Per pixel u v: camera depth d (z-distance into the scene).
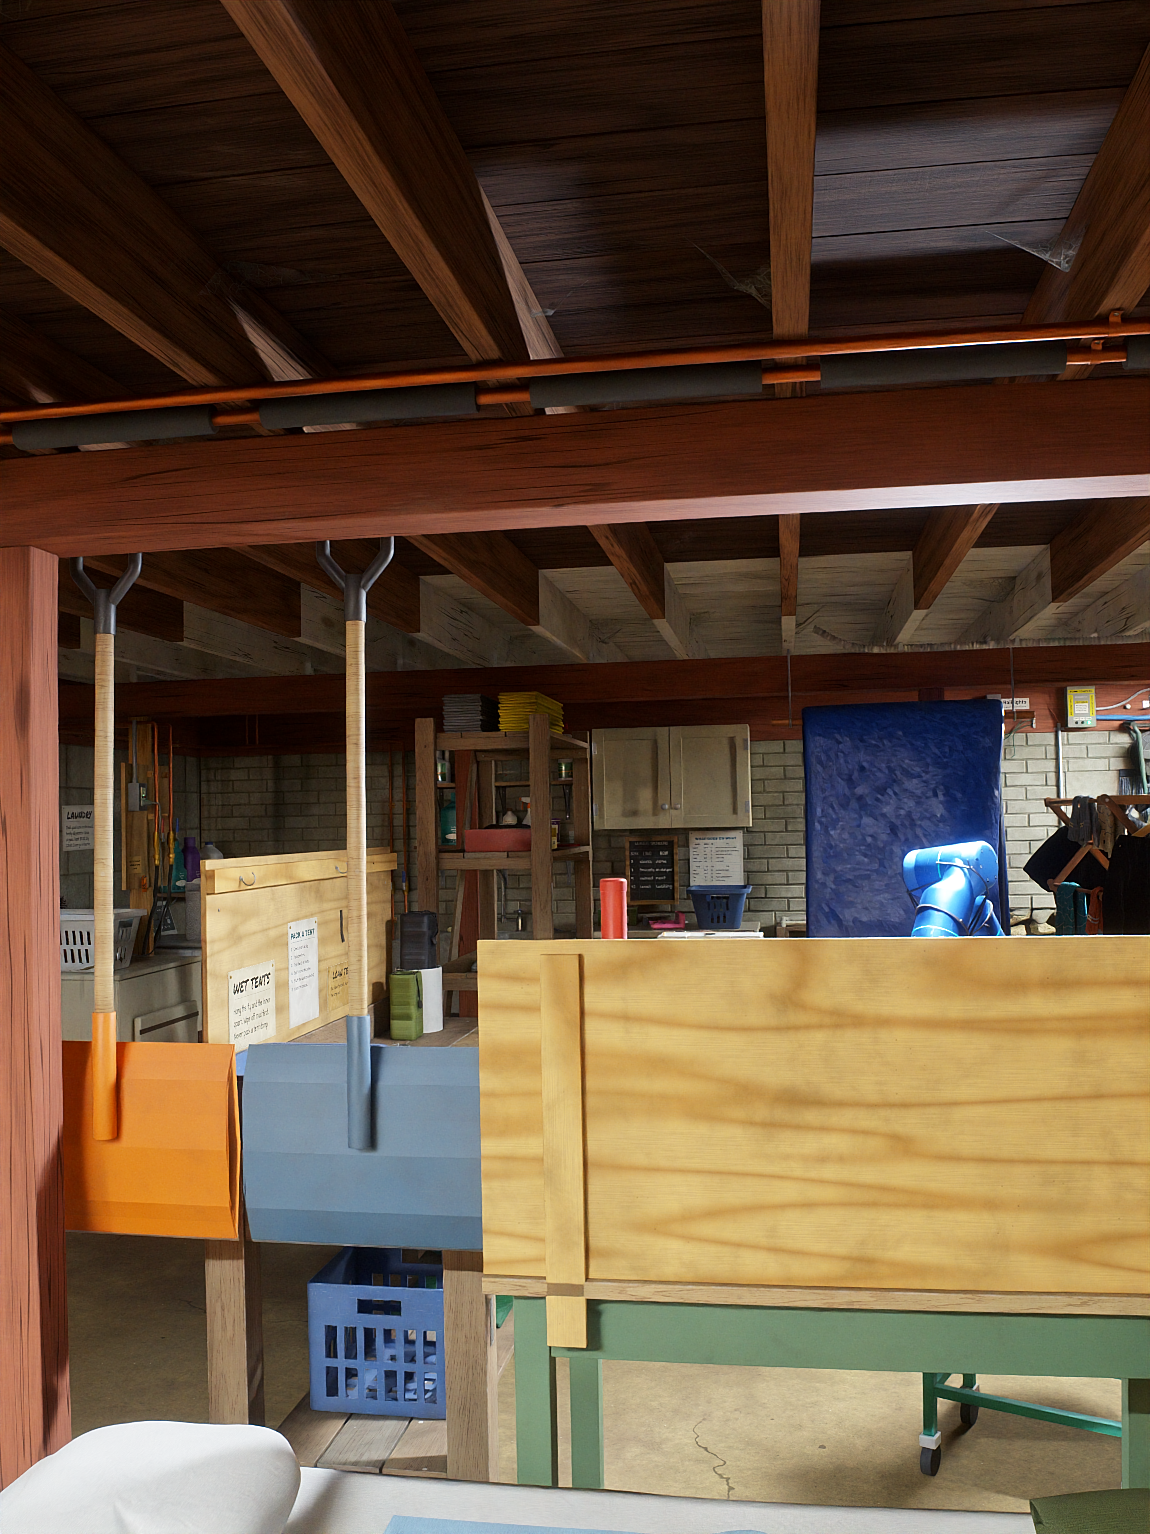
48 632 2.185
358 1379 2.725
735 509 2.002
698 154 1.550
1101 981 1.811
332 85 1.068
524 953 1.952
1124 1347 1.818
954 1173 1.837
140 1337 3.596
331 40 1.064
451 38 1.304
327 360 2.220
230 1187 2.223
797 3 0.966
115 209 1.501
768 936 6.733
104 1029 2.227
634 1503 1.756
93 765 6.161
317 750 7.178
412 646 5.554
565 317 2.063
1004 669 4.862
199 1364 3.410
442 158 1.425
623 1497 1.769
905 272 1.902
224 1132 2.220
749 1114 1.888
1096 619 4.947
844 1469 2.788
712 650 6.253
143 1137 2.244
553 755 5.054
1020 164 1.579
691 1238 1.896
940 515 3.225
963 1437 2.915
